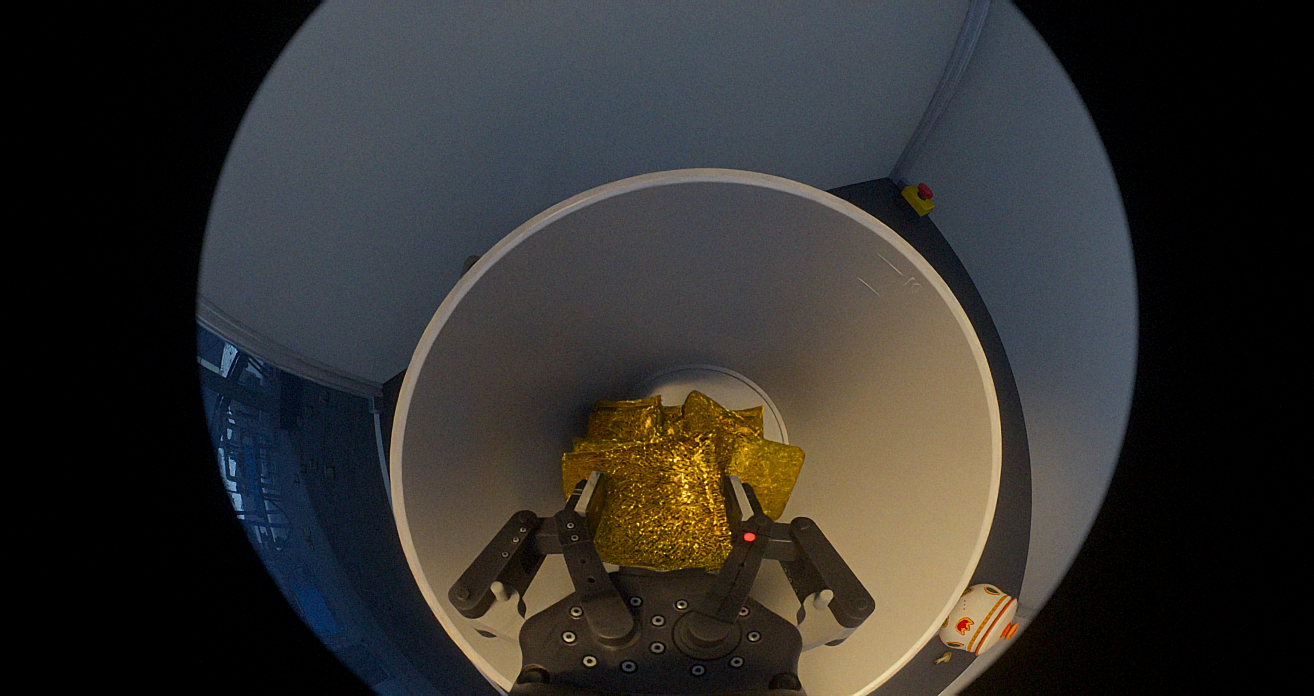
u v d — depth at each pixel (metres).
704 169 0.106
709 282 0.171
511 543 0.068
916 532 0.071
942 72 0.152
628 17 0.110
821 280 0.134
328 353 0.186
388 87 0.063
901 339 0.109
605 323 0.181
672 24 0.124
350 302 0.174
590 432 0.218
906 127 0.298
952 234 0.359
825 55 0.165
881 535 0.094
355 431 1.069
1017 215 0.169
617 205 0.110
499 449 0.129
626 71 0.156
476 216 0.213
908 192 0.366
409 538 0.050
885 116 0.267
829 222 0.104
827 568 0.056
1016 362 0.238
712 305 0.196
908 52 0.137
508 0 0.063
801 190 0.100
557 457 0.191
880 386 0.132
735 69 0.178
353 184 0.097
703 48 0.151
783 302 0.167
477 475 0.107
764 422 0.284
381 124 0.082
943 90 0.184
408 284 0.222
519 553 0.066
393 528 0.812
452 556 0.064
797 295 0.155
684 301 0.191
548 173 0.217
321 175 0.063
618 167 0.247
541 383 0.163
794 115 0.248
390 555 0.704
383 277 0.190
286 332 0.099
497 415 0.129
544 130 0.176
